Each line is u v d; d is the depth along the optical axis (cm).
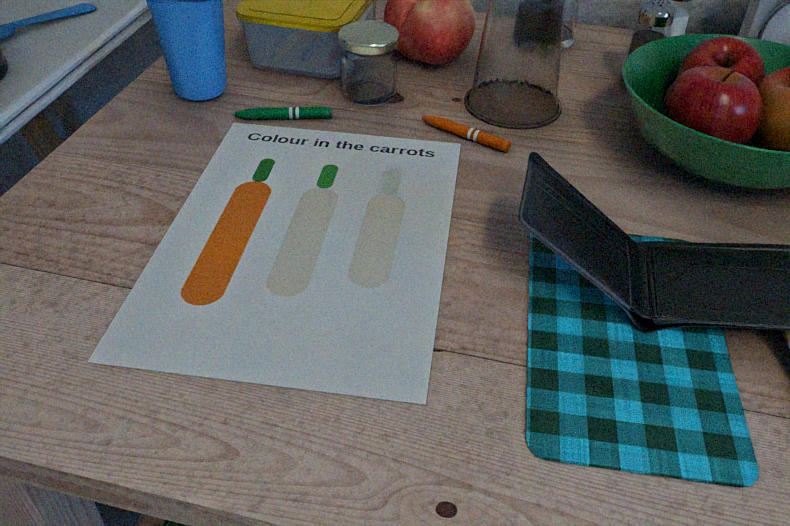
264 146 64.6
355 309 49.2
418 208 58.1
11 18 87.1
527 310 49.7
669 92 59.0
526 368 45.7
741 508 38.7
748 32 75.9
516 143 66.1
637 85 65.4
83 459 39.9
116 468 39.6
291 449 40.8
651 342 47.5
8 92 73.4
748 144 64.7
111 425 41.7
